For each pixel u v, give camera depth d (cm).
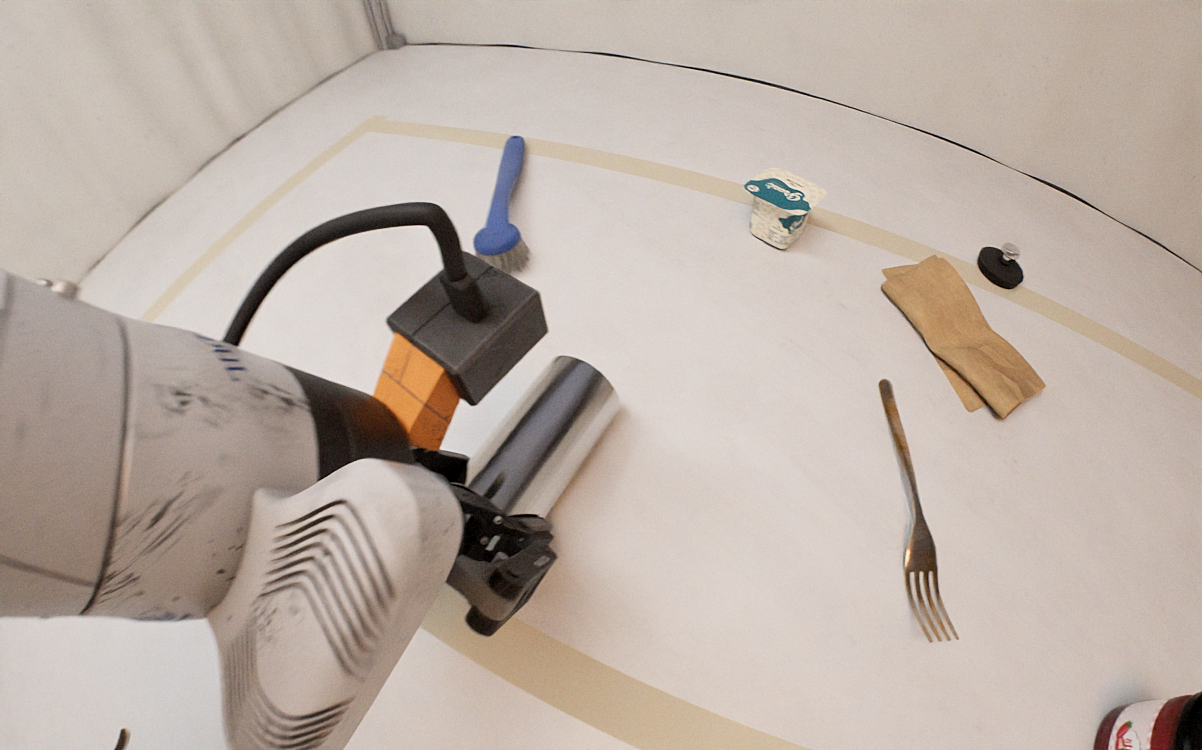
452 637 26.4
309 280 44.4
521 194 49.6
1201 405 31.1
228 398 9.2
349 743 22.7
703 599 27.2
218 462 8.4
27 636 23.6
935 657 23.8
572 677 25.1
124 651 24.3
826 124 57.8
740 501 30.5
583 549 29.3
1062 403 32.8
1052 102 44.2
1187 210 40.2
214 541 8.3
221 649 8.8
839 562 27.8
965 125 54.3
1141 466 28.7
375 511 8.1
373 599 8.0
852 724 22.4
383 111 65.7
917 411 33.3
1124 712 17.7
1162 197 41.9
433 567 8.9
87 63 39.1
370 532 8.0
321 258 46.2
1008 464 30.3
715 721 23.3
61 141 40.7
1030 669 22.2
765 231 42.5
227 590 8.9
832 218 46.0
